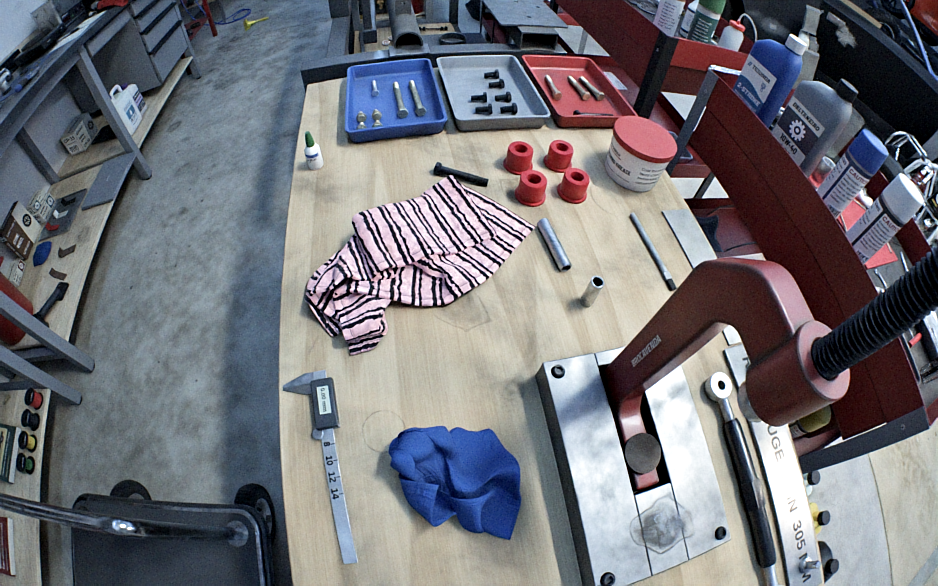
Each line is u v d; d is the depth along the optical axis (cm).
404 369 49.8
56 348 100.5
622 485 38.6
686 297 29.0
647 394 43.8
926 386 37.0
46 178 145.4
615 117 72.6
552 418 44.2
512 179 66.7
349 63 87.7
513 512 40.9
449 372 49.7
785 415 18.8
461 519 39.6
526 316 53.8
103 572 63.7
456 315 53.7
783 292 19.7
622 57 94.1
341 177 66.4
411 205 60.5
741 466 41.0
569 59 85.7
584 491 38.4
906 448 102.8
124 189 171.4
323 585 36.4
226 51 248.6
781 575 34.3
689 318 28.9
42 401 92.8
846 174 43.9
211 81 223.7
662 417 42.3
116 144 162.3
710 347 51.7
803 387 16.8
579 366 45.5
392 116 75.0
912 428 30.8
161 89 188.7
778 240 59.6
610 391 44.7
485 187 65.5
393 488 42.6
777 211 58.6
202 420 115.6
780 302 19.4
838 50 167.3
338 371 49.4
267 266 146.1
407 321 53.1
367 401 47.6
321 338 51.6
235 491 105.1
